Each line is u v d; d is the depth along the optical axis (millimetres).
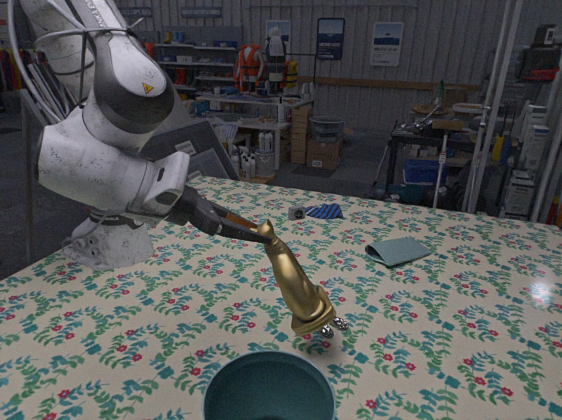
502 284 913
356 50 6912
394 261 964
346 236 1127
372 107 7159
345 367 659
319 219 1235
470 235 1156
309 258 1002
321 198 1411
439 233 1163
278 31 5532
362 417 570
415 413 579
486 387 628
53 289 845
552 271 974
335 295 853
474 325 771
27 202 2172
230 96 5794
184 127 2587
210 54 7769
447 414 579
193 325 748
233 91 5960
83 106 550
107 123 504
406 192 3755
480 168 2109
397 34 6575
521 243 1116
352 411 579
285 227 1172
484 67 6320
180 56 7697
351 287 884
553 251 1075
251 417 542
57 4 519
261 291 859
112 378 624
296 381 543
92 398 588
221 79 7552
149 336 716
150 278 895
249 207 1312
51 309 781
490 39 6161
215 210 647
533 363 680
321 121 4939
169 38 7793
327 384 494
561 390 626
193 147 2594
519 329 764
